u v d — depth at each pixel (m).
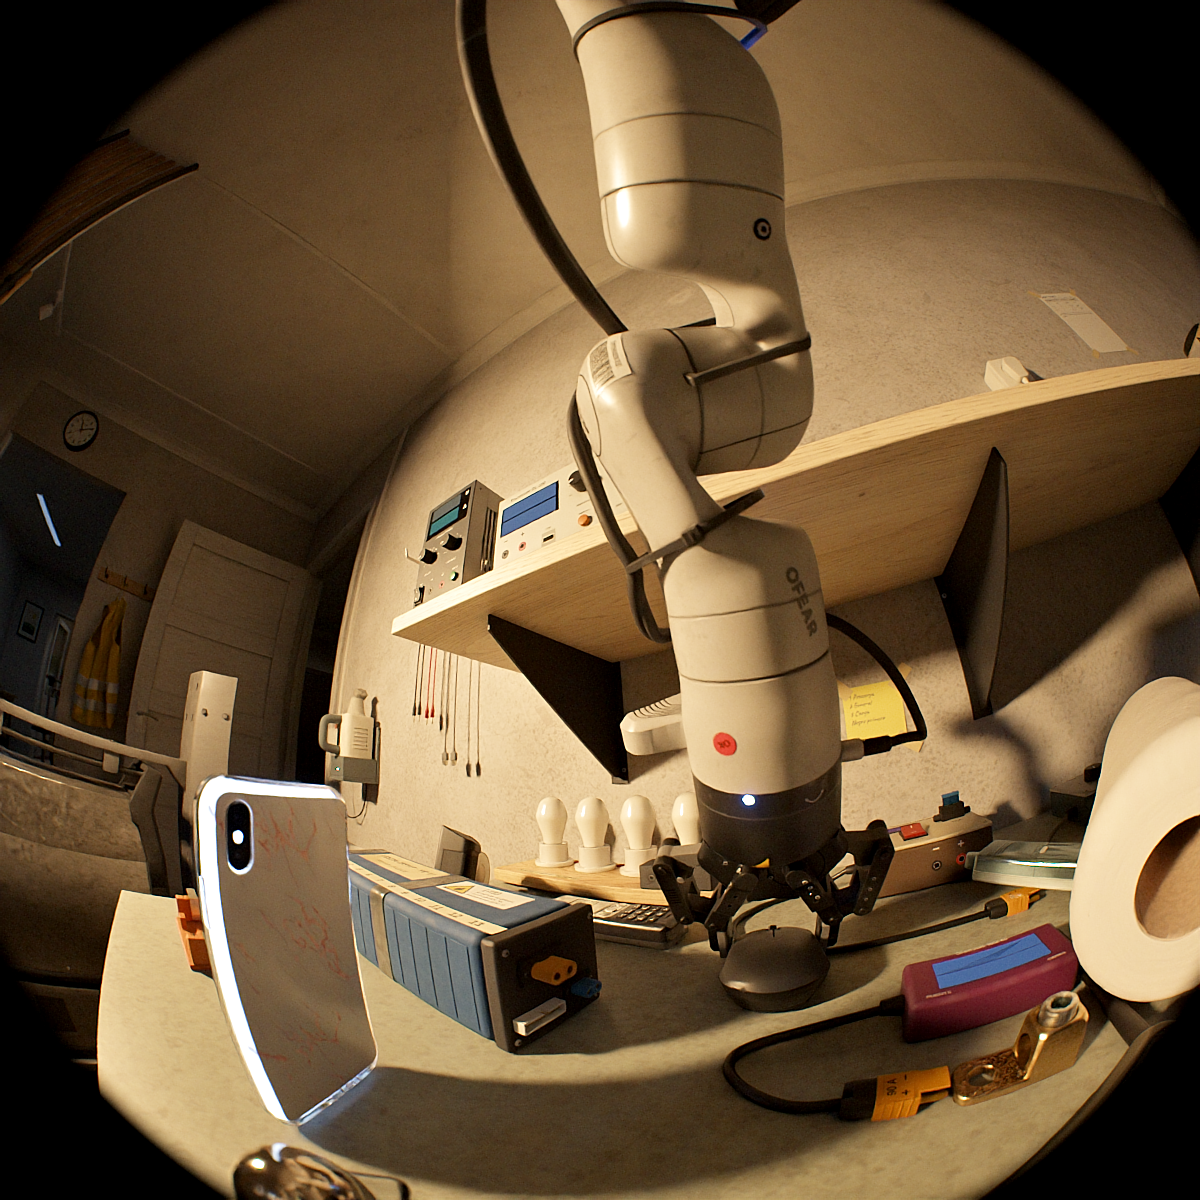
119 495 1.013
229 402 1.263
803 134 0.534
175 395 1.044
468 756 0.741
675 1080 0.088
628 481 0.149
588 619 0.454
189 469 1.418
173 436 1.255
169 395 1.029
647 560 0.154
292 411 1.470
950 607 0.377
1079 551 0.273
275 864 0.085
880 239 0.567
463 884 0.230
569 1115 0.067
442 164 0.651
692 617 0.151
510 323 1.317
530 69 0.365
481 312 1.260
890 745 0.151
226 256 0.616
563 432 0.909
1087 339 0.240
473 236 0.947
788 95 0.397
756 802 0.145
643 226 0.088
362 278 0.984
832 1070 0.069
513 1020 0.120
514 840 0.620
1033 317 0.323
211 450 1.482
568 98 0.488
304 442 1.678
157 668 1.046
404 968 0.158
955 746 0.333
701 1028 0.128
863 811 0.372
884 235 0.563
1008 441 0.182
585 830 0.467
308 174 0.495
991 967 0.068
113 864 0.236
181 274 0.547
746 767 0.144
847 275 0.598
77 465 0.683
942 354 0.445
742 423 0.138
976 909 0.145
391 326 1.226
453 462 1.199
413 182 0.686
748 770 0.144
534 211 0.073
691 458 0.148
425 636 0.474
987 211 0.367
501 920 0.167
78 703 0.649
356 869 0.226
